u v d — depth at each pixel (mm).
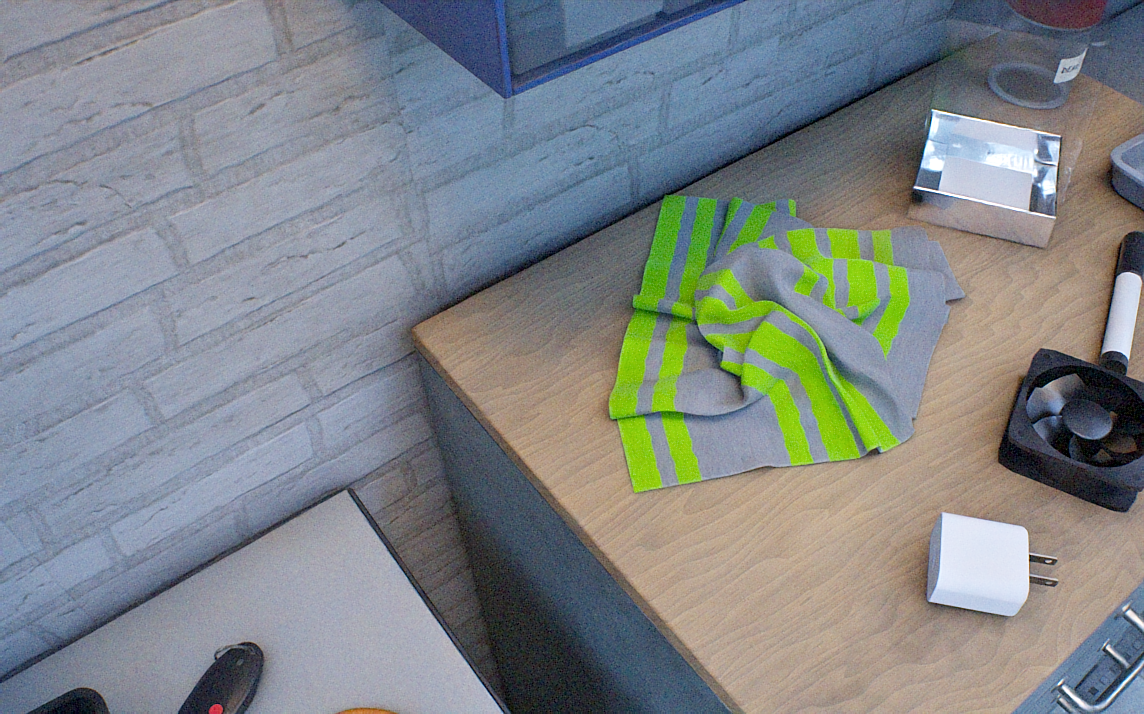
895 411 554
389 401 677
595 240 677
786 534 512
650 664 538
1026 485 525
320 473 677
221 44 446
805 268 599
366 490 721
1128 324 582
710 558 504
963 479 530
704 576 497
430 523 800
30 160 420
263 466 637
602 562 519
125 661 595
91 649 601
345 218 556
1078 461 511
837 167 724
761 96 725
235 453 614
